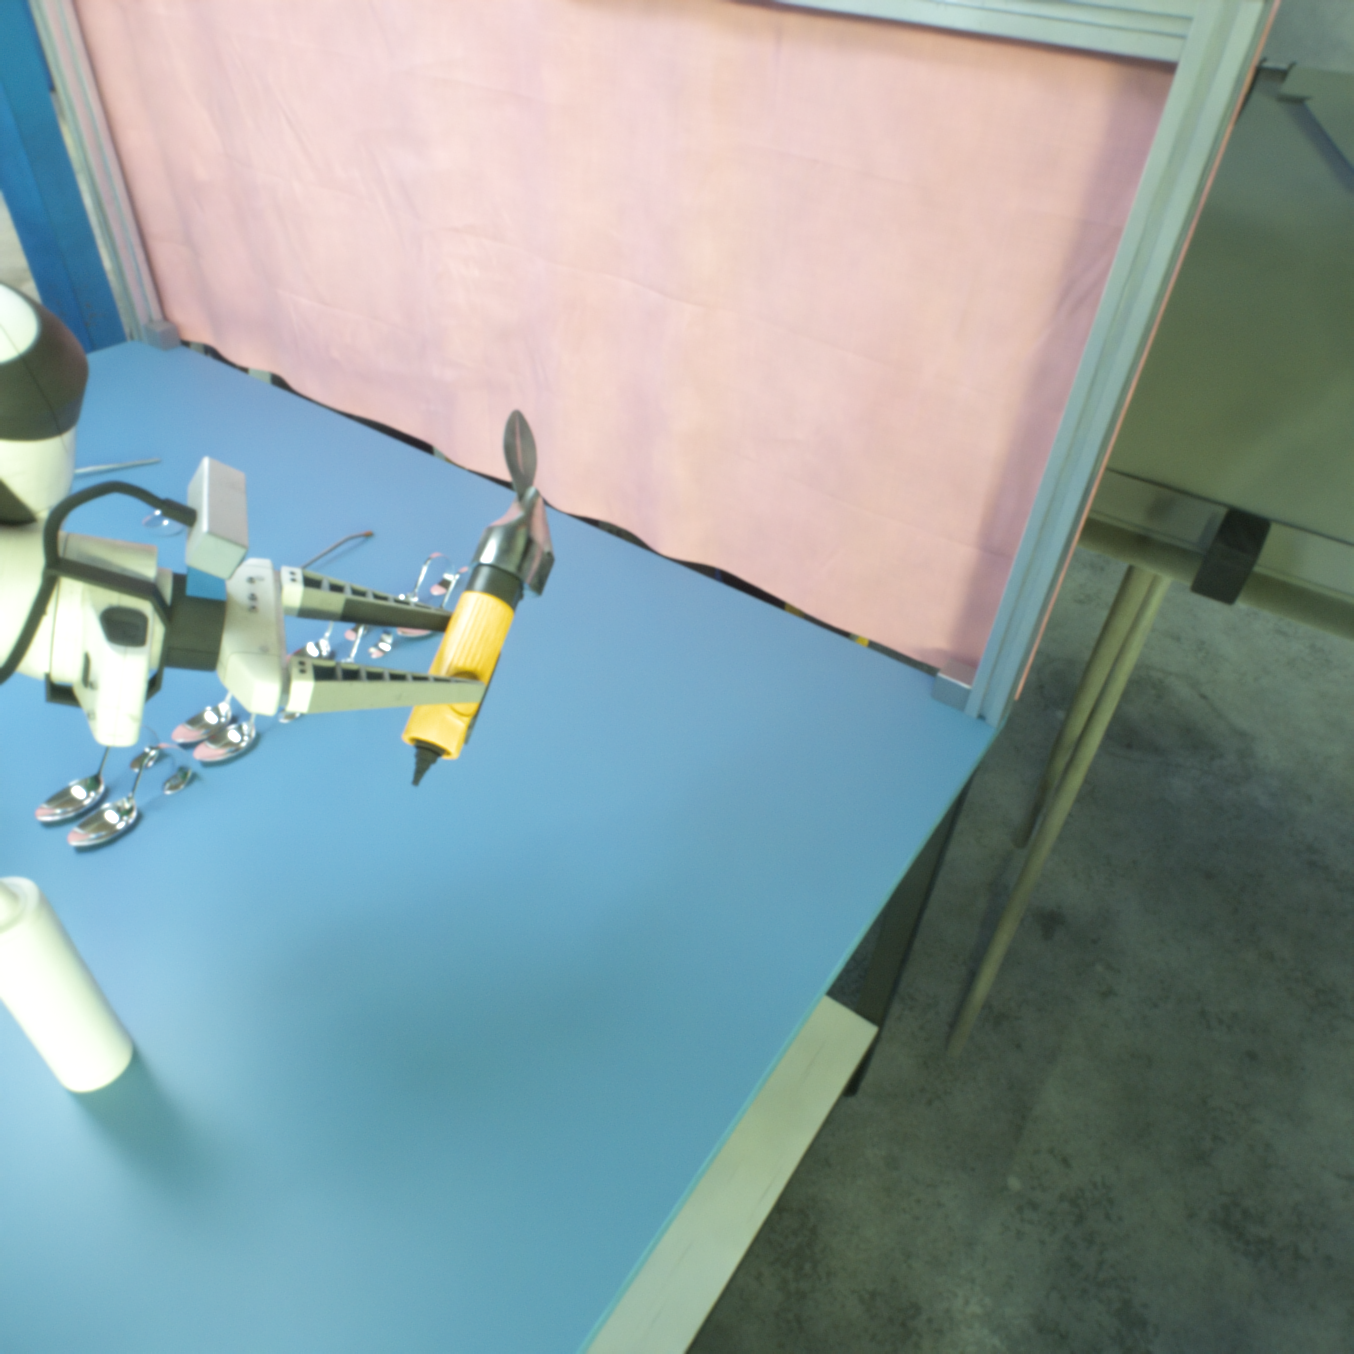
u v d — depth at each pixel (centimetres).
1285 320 106.3
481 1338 61.5
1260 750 231.2
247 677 57.7
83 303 303.1
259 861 88.2
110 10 139.1
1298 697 246.8
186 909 83.9
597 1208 67.7
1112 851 205.1
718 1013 79.3
